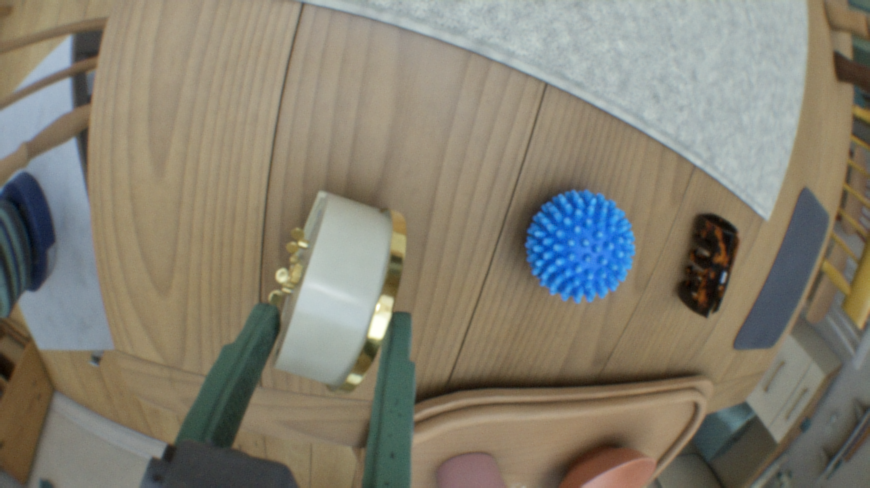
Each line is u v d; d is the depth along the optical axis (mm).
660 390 355
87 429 1068
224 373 139
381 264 174
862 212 953
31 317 369
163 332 258
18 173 279
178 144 207
